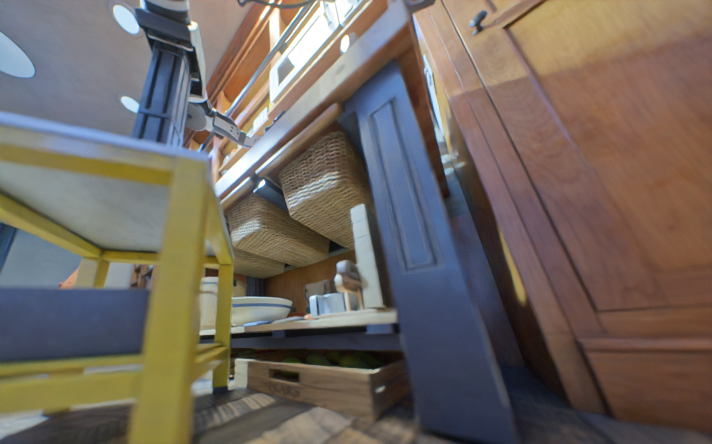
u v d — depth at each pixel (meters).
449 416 0.226
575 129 0.340
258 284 1.308
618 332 0.274
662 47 0.298
